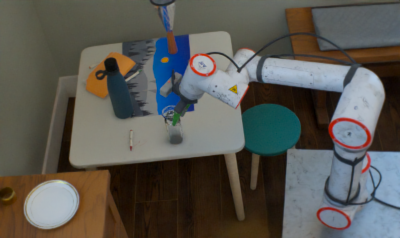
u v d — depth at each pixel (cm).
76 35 273.3
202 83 175.1
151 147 210.2
